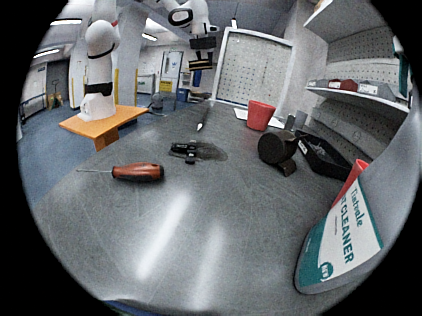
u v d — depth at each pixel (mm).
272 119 676
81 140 1207
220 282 58
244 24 2772
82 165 119
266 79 782
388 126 157
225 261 79
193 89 4797
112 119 358
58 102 1959
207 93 4461
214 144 284
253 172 216
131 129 1924
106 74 302
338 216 64
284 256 82
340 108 481
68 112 1875
